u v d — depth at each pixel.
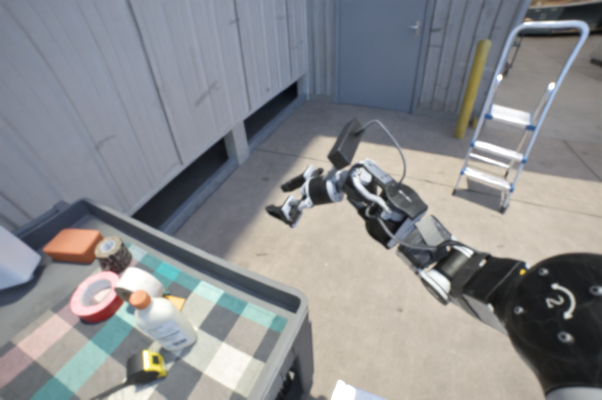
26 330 0.552
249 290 0.630
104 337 0.534
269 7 2.287
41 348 0.520
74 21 0.986
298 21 2.887
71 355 0.506
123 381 0.468
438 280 0.366
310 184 0.514
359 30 2.875
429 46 2.693
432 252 0.375
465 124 2.622
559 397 0.147
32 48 0.887
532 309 0.180
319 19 2.976
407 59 2.873
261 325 0.562
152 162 1.539
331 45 3.125
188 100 1.699
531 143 1.613
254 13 2.107
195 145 1.865
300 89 3.631
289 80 3.015
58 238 0.710
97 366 0.489
